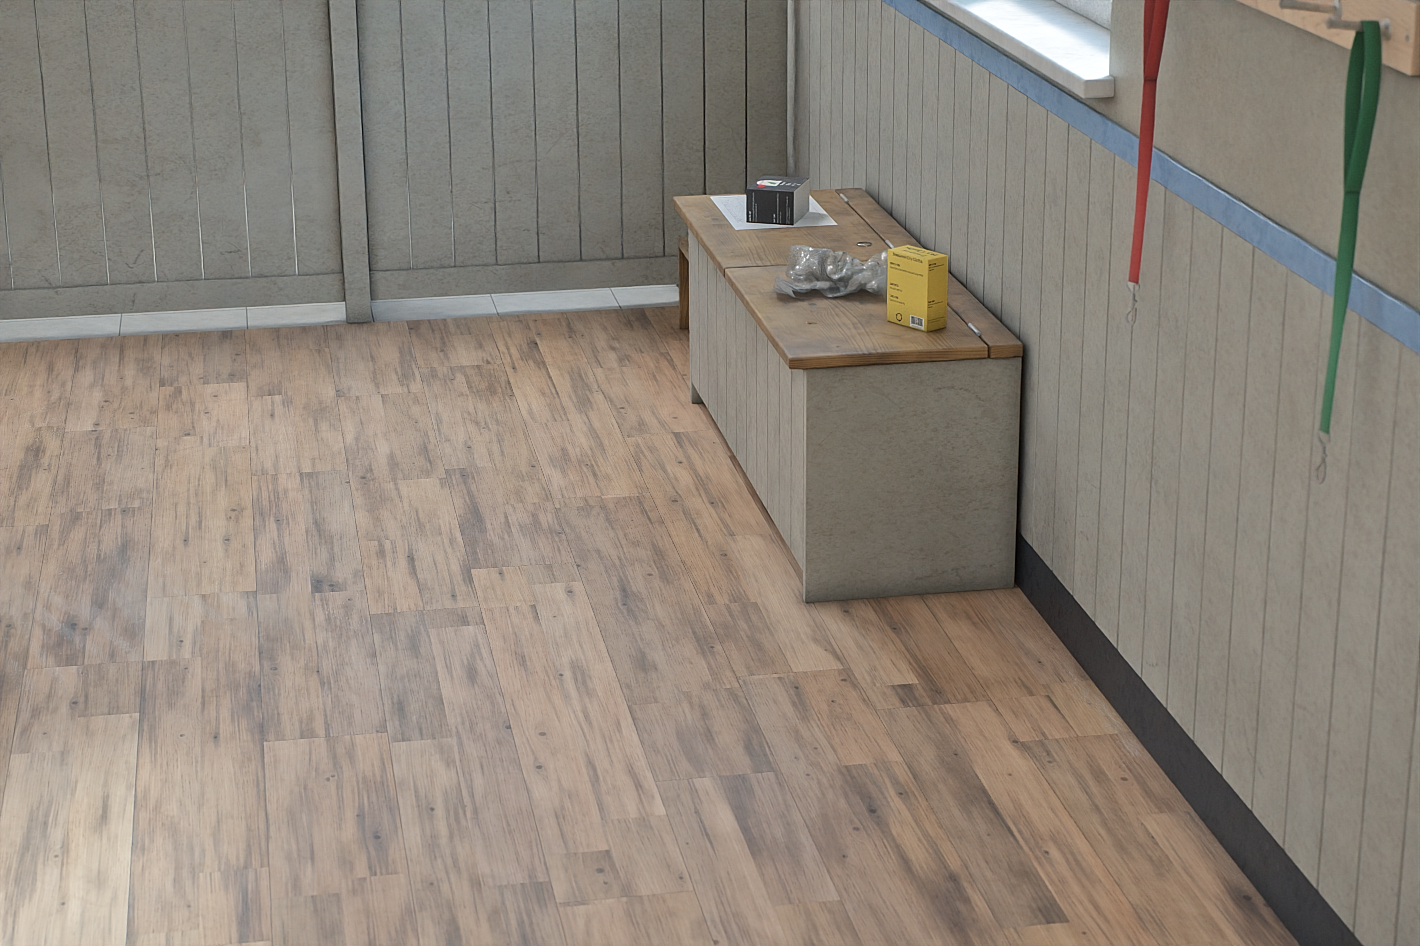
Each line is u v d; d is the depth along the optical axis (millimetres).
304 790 3968
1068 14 4610
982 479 4642
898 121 5383
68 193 6185
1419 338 3028
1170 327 3855
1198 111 3703
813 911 3603
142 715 4230
